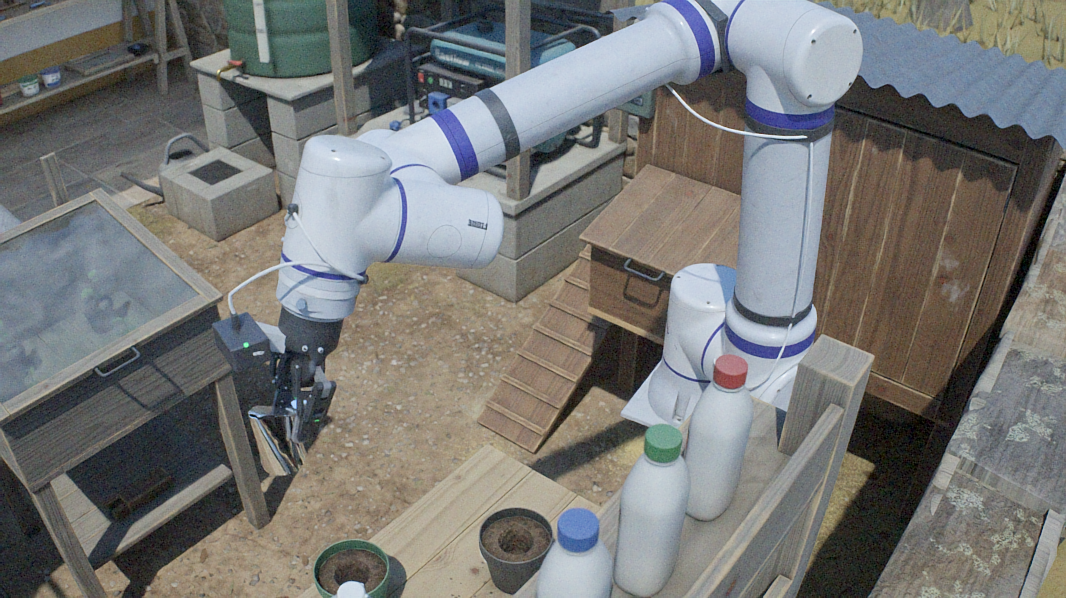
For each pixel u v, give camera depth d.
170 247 3.752
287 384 1.072
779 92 1.164
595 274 2.410
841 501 2.575
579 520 0.690
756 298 1.382
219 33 5.285
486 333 3.275
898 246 2.100
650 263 2.223
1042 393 1.550
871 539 2.442
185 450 2.395
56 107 5.202
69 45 5.145
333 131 3.890
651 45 1.197
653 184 2.433
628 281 2.345
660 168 2.477
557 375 2.819
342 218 0.929
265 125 4.274
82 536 2.098
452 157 1.125
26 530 2.319
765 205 1.278
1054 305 1.788
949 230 1.993
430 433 2.814
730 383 0.854
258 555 2.363
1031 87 2.150
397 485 2.616
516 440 2.757
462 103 1.152
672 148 2.431
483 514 1.419
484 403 2.843
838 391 0.946
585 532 0.680
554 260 3.554
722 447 0.876
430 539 1.370
